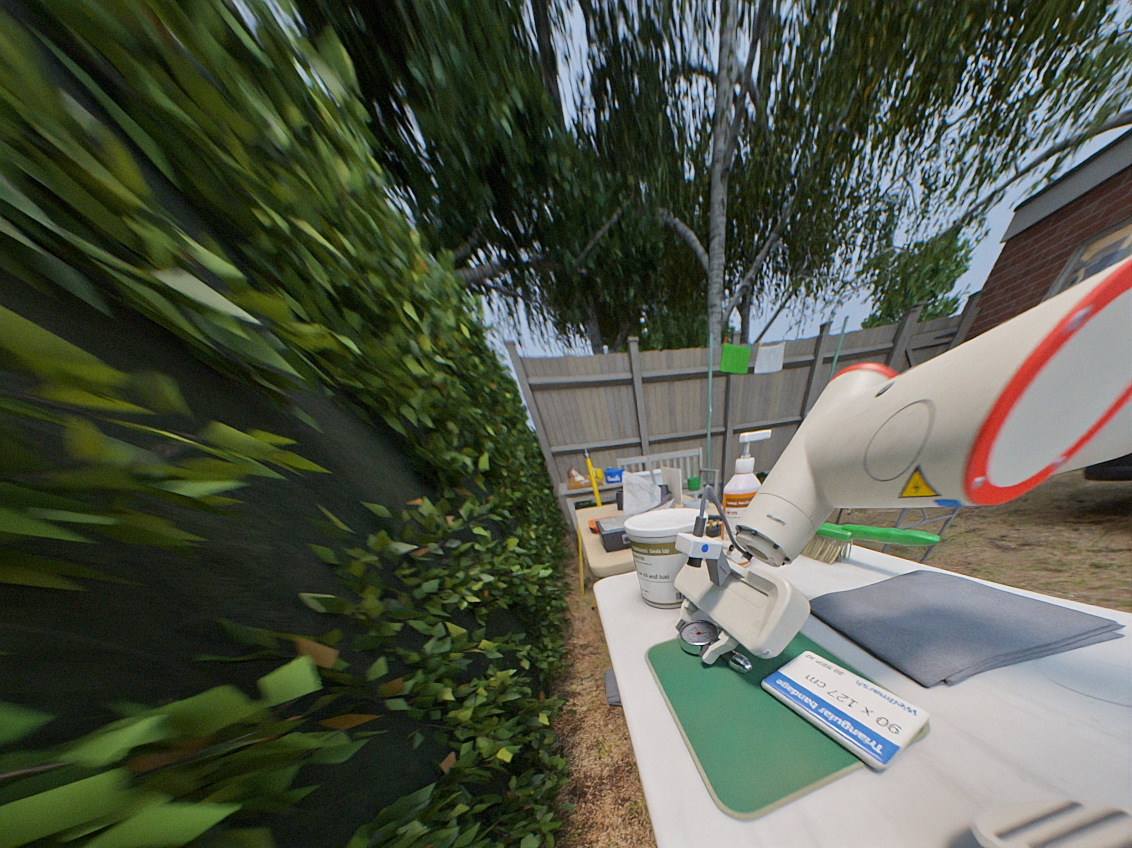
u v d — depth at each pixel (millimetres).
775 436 4220
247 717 209
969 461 138
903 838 171
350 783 348
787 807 189
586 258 3823
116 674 236
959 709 238
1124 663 263
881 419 170
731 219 5114
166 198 423
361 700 389
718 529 697
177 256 317
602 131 3827
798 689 250
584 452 3553
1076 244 3523
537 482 2765
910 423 155
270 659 313
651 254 3960
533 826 445
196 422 337
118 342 314
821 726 223
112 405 248
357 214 672
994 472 143
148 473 219
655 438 3683
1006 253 3902
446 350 1043
